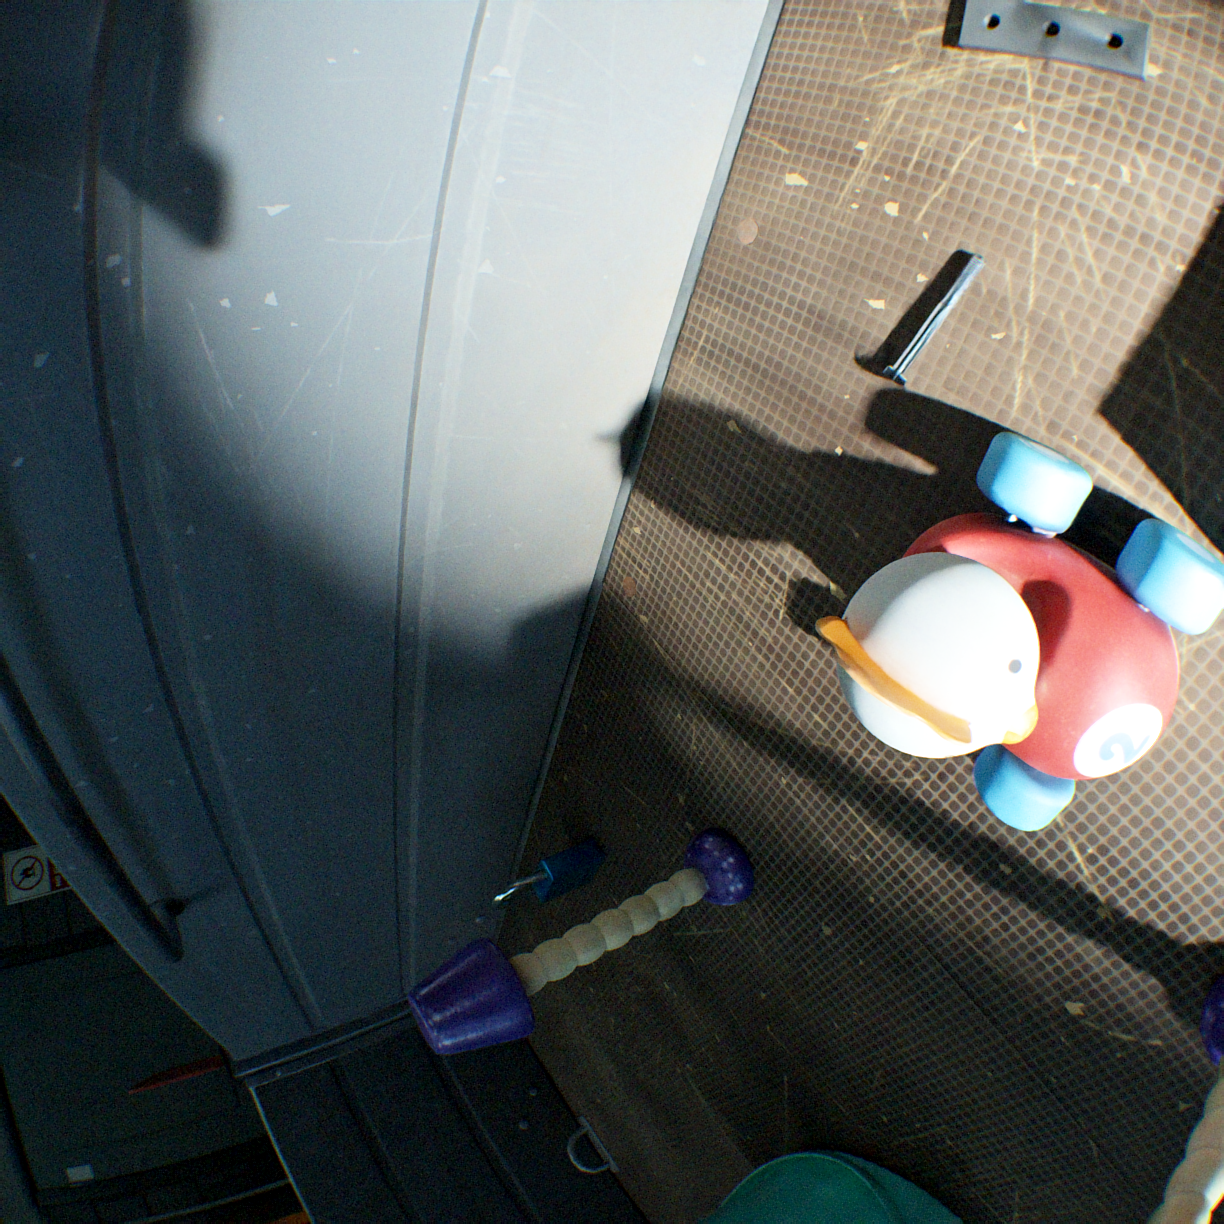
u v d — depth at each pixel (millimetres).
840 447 216
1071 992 170
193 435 185
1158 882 145
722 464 264
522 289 219
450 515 272
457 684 349
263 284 168
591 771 407
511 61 158
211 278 157
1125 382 134
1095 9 95
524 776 458
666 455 291
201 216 143
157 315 154
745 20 178
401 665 319
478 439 254
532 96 169
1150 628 123
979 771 170
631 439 301
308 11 117
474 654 341
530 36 154
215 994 428
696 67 186
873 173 175
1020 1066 187
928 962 221
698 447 273
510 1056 660
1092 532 152
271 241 160
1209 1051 116
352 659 293
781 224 210
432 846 454
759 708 276
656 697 335
